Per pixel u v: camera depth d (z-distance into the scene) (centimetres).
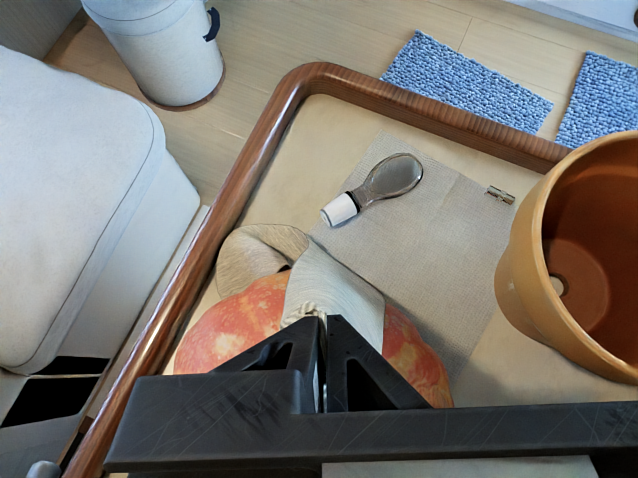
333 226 37.2
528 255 23.5
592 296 33.8
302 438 6.9
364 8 156.8
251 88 148.5
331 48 152.3
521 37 151.3
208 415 7.4
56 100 98.5
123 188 93.2
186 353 26.5
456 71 146.8
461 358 33.8
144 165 96.0
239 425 7.2
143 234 111.8
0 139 95.3
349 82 38.5
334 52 151.7
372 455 6.6
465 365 33.7
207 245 34.5
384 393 10.2
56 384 101.9
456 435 6.7
